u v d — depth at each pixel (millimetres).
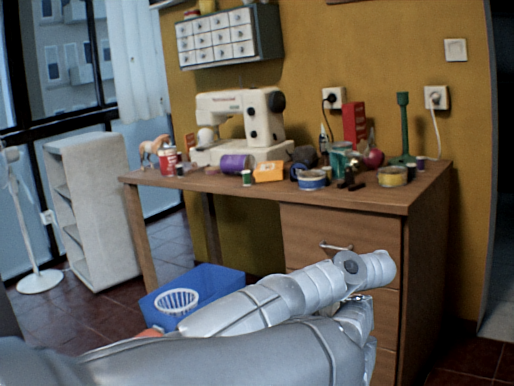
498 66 3375
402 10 1442
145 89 3262
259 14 1648
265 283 137
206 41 1809
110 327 2070
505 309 1767
